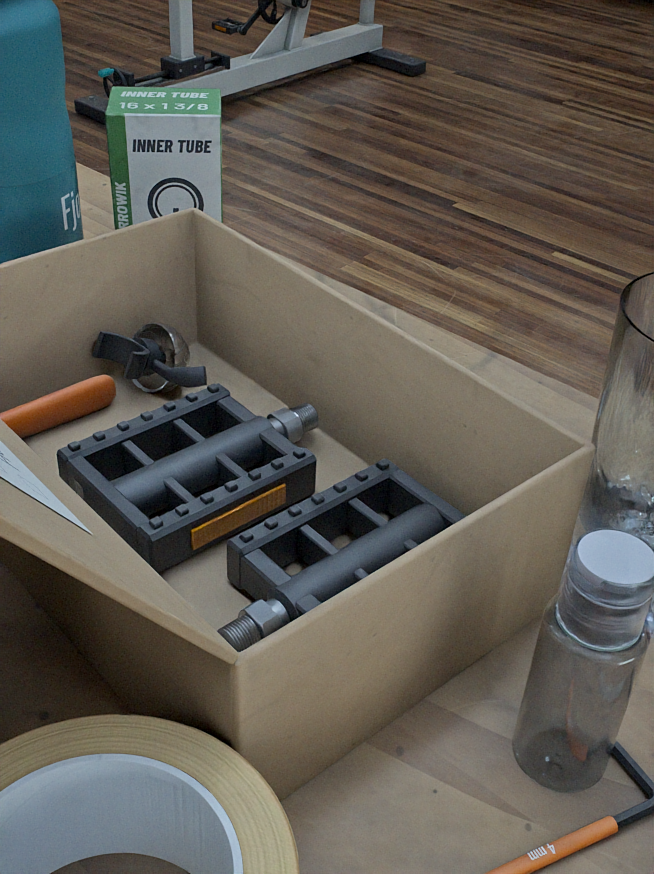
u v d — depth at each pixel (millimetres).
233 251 517
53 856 325
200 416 494
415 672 375
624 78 3829
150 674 349
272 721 322
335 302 469
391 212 2782
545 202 2886
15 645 403
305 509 432
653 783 362
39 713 378
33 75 489
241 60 3381
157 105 565
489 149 3188
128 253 517
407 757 371
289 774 347
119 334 539
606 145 3266
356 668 342
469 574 365
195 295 561
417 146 3178
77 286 506
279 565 432
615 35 4290
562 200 2903
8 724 374
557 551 408
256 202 2791
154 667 343
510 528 369
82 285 508
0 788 296
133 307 536
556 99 3599
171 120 557
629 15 4561
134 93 579
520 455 414
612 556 316
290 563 441
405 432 465
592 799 361
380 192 2885
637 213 2858
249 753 322
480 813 354
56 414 500
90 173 771
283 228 2671
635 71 3905
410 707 387
